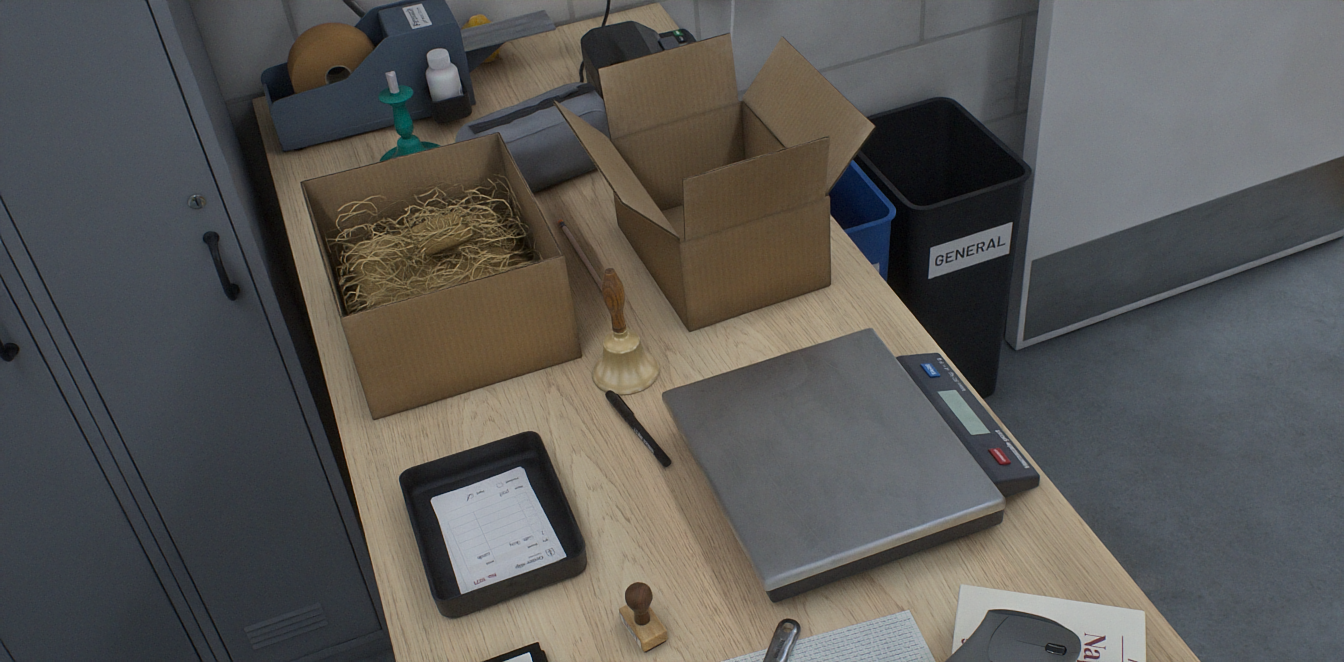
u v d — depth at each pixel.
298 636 2.349
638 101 1.771
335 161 2.053
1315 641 2.335
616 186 1.569
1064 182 2.678
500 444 1.521
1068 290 2.877
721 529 1.439
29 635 2.136
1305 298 3.001
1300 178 2.955
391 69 2.053
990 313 2.671
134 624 2.199
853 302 1.708
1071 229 2.768
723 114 1.829
